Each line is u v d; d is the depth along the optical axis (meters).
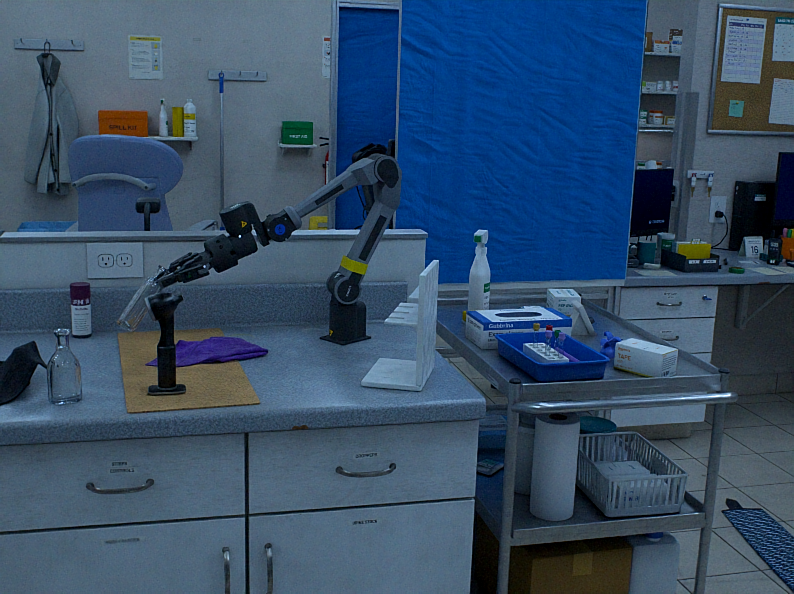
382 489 1.804
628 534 2.107
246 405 1.715
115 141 4.782
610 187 3.453
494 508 2.176
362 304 2.184
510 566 2.231
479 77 3.233
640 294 3.827
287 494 1.760
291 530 1.777
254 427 1.690
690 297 3.886
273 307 2.280
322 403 1.739
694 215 4.496
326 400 1.757
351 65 4.289
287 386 1.831
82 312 2.107
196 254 2.029
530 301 2.797
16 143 5.981
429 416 1.768
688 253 3.962
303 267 2.302
